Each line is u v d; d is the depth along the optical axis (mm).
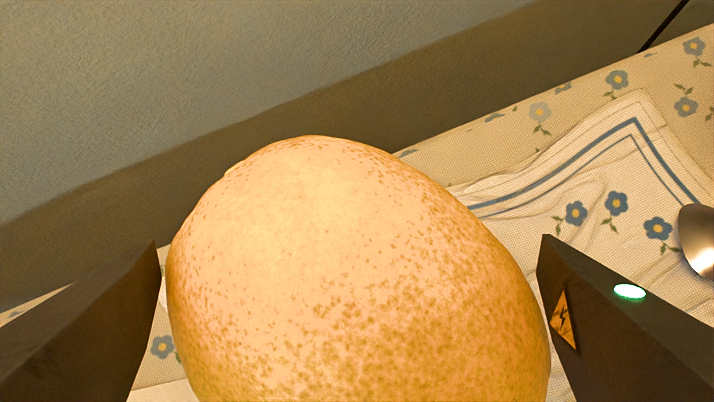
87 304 98
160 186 653
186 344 120
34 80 412
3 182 519
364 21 506
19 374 82
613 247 427
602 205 434
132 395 416
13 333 90
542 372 121
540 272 127
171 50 440
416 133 820
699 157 440
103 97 461
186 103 516
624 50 842
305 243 107
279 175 116
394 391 104
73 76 424
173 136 560
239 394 111
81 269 799
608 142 445
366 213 111
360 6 483
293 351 104
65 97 443
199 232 116
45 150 498
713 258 403
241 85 523
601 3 663
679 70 456
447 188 442
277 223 110
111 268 110
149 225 747
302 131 665
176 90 491
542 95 458
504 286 119
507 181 441
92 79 435
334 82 587
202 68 476
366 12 494
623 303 97
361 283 105
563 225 432
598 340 103
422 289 107
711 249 404
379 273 106
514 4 584
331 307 104
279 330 104
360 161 121
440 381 106
